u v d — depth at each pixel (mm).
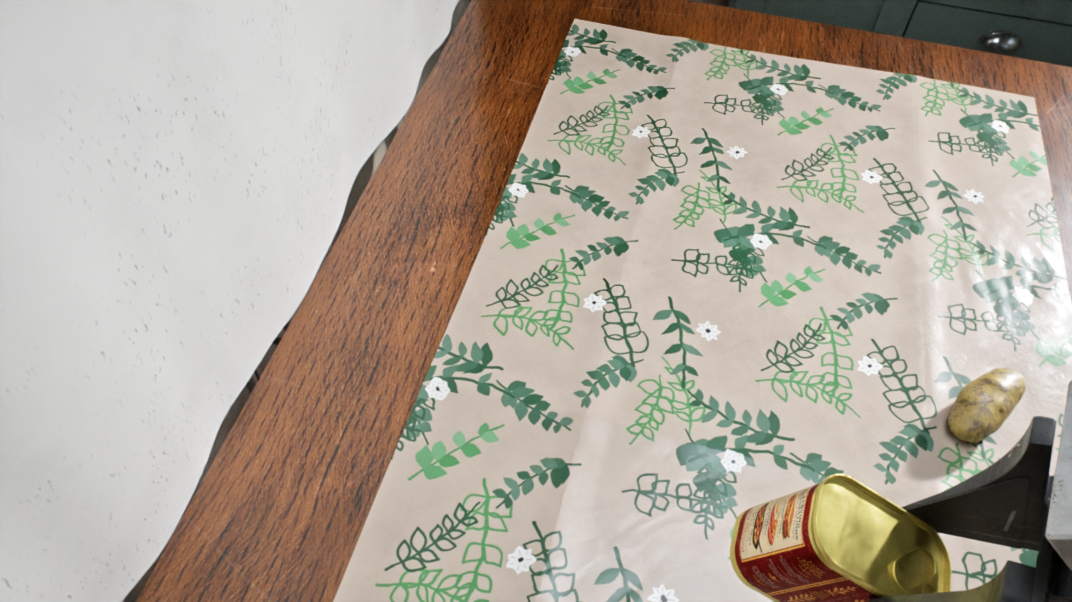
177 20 560
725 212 947
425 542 697
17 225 457
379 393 788
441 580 677
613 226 928
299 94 755
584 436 760
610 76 1099
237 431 759
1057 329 854
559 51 1132
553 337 832
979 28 1926
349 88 894
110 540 618
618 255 900
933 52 1155
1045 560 367
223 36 614
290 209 785
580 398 785
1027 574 366
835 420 780
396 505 717
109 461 589
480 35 1151
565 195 958
